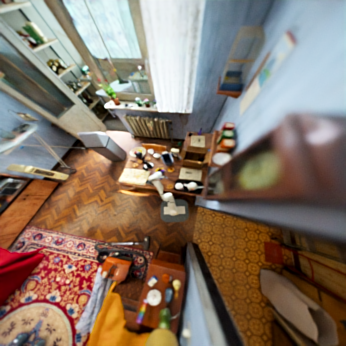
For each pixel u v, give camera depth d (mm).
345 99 225
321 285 1142
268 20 701
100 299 1269
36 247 1591
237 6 719
